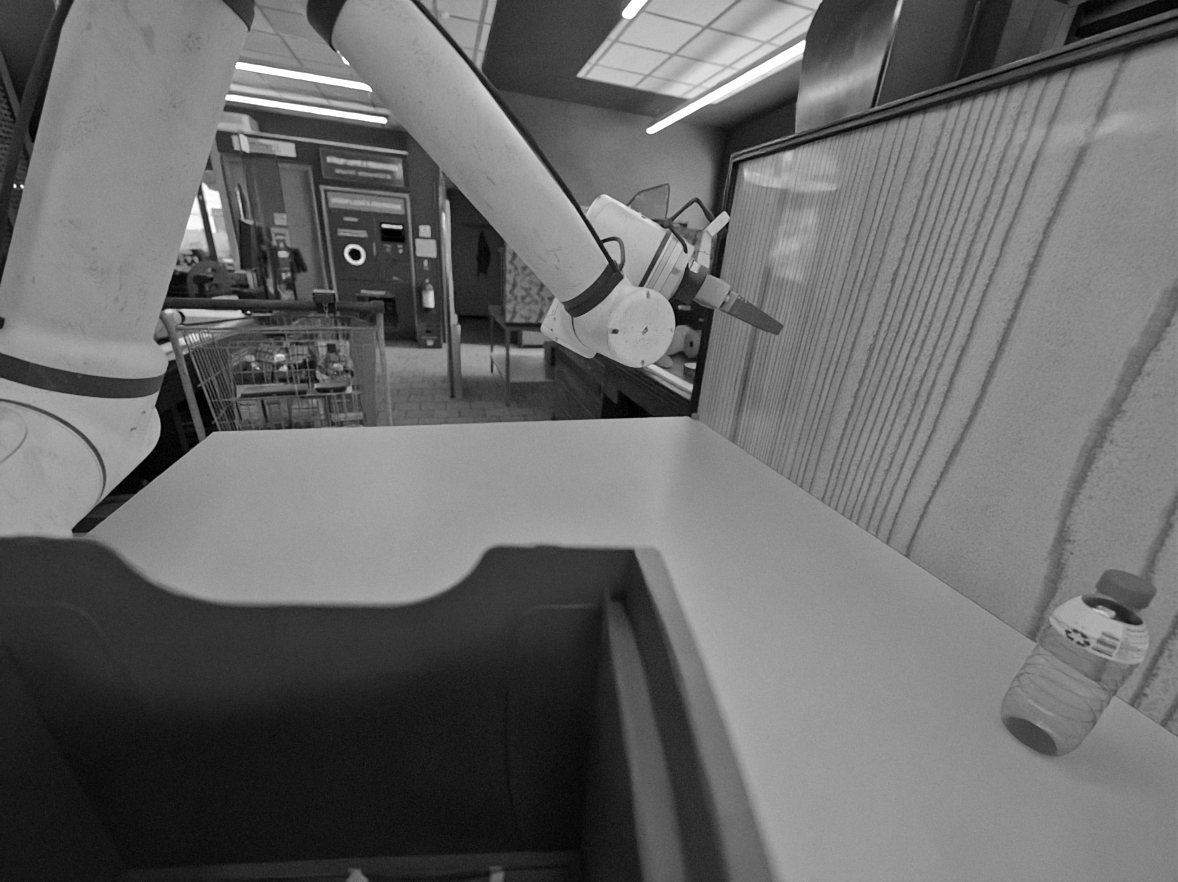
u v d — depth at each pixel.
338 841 0.335
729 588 0.682
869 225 0.831
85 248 0.450
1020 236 0.615
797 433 1.027
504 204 0.484
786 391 1.054
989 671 0.568
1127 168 0.517
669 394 1.711
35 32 1.838
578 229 0.522
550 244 0.514
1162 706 0.511
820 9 1.709
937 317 0.724
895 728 0.486
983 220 0.656
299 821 0.323
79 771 0.288
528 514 0.837
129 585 0.240
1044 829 0.404
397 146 7.651
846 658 0.571
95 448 0.490
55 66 0.416
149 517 0.746
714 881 0.126
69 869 0.290
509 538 0.762
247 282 4.123
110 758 0.286
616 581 0.261
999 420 0.649
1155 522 0.509
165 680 0.266
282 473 0.917
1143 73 0.502
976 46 1.531
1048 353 0.593
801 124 1.824
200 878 0.328
